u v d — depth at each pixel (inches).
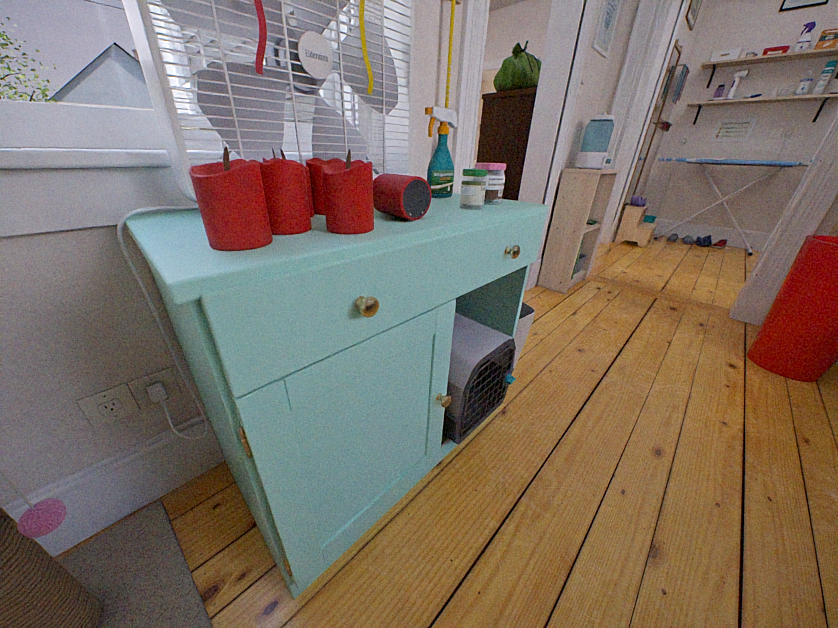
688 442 39.31
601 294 82.22
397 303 19.78
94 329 23.89
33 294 20.94
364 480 24.82
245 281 12.84
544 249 84.41
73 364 23.69
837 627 23.40
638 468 35.85
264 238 15.29
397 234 18.38
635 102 72.28
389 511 30.97
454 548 28.14
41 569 18.32
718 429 41.31
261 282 13.08
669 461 36.76
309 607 24.17
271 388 15.22
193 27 17.09
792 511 31.53
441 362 26.53
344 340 17.62
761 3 109.70
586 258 88.89
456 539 28.81
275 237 17.12
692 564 27.24
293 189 16.82
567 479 34.47
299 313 14.90
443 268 22.02
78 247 21.73
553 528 29.83
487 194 29.98
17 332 21.00
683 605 24.65
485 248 25.20
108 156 19.94
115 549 26.34
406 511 31.01
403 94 28.21
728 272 101.60
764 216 125.53
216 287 12.12
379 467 25.79
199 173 13.78
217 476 33.82
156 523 28.34
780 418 43.28
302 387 16.60
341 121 27.02
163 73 16.94
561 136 67.13
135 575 24.76
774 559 27.61
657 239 142.22
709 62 117.80
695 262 110.86
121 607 22.95
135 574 24.82
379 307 18.73
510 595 25.13
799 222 59.83
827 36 99.28
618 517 30.85
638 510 31.50
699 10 113.22
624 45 70.50
